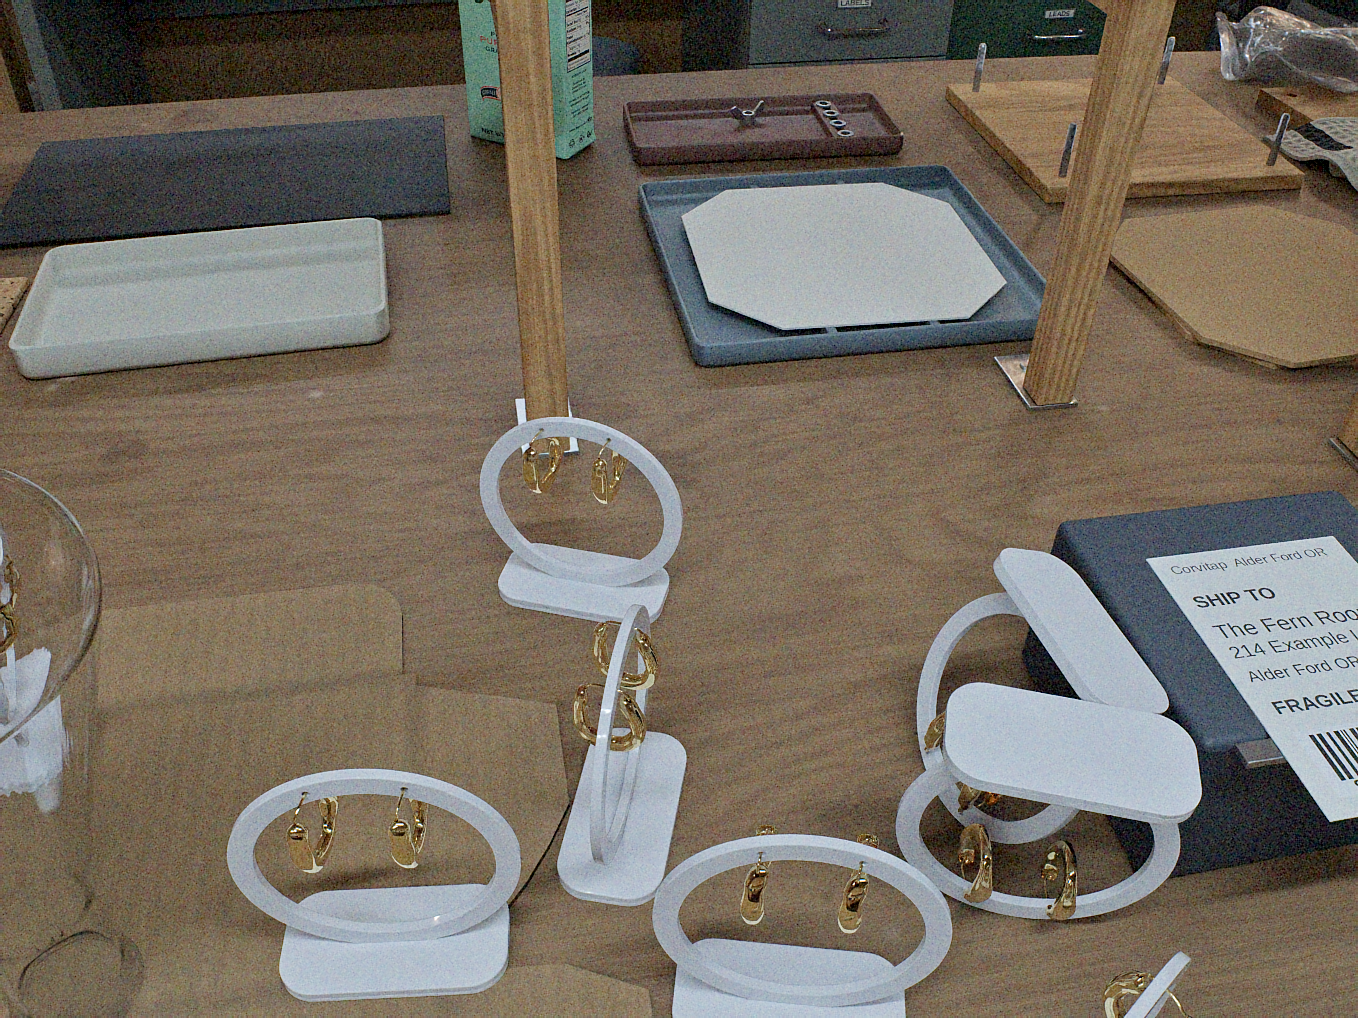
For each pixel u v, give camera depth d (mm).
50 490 564
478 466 582
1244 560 422
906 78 1005
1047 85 966
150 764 436
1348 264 743
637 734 368
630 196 818
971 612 428
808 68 1020
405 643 490
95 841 410
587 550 536
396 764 438
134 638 486
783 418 617
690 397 631
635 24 2990
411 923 376
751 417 617
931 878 392
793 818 426
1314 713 367
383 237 738
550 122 481
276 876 401
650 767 437
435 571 524
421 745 446
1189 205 823
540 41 460
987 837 379
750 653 488
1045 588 396
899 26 2372
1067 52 2706
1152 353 671
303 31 2857
